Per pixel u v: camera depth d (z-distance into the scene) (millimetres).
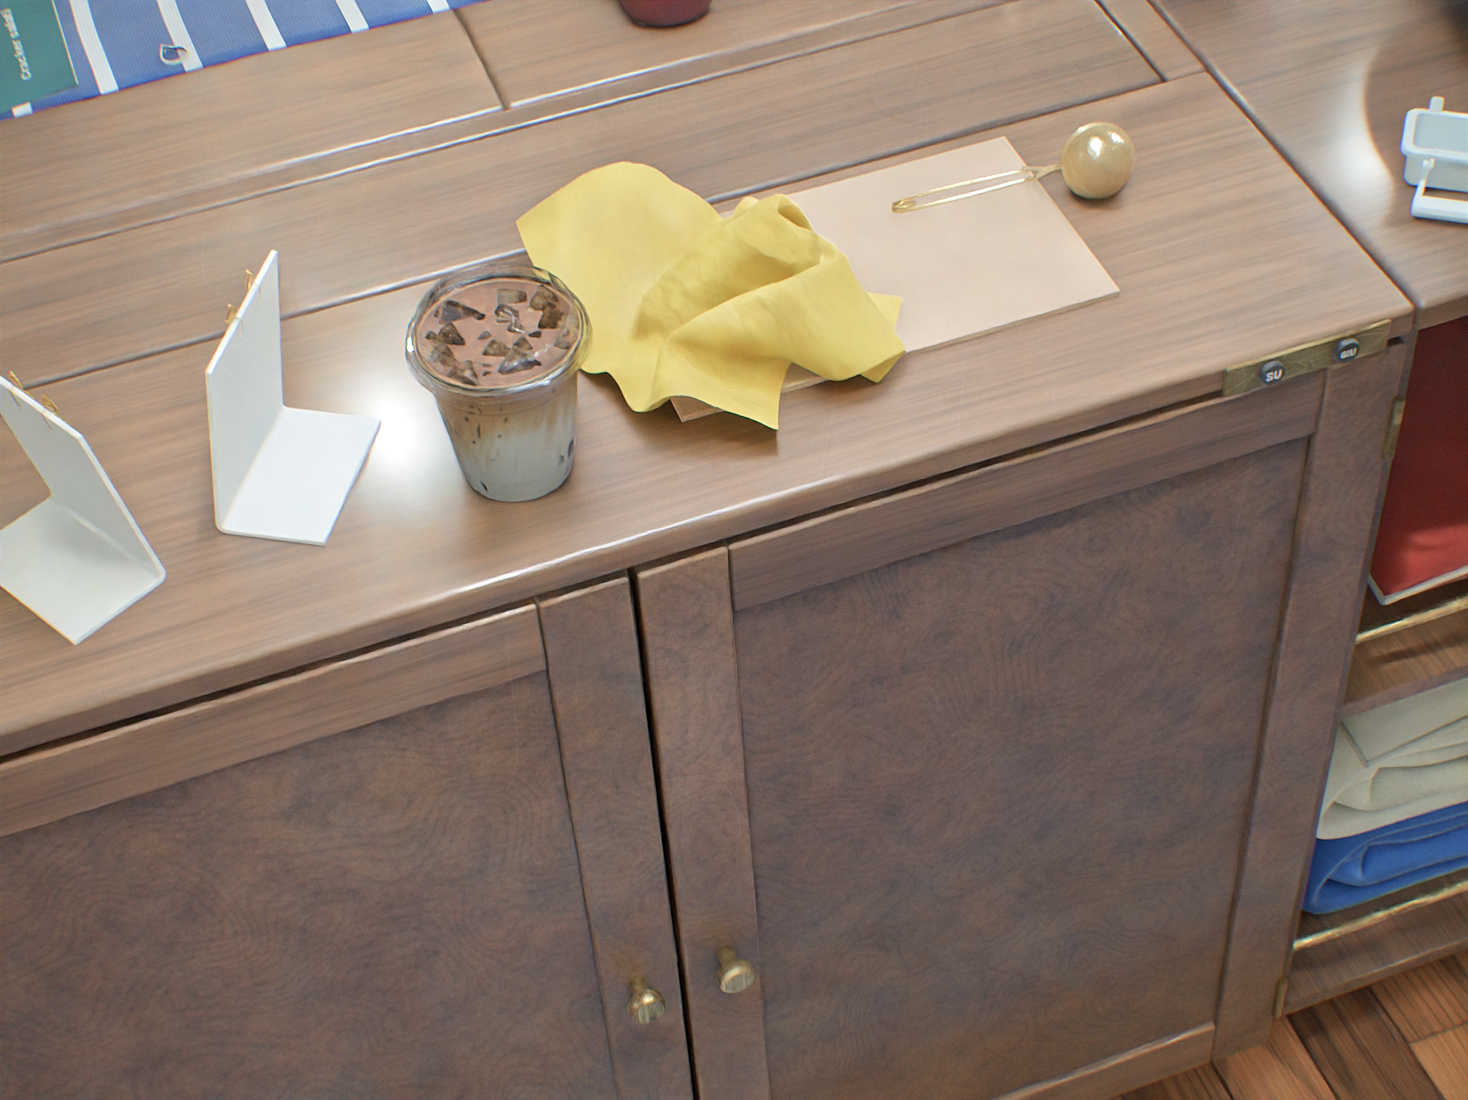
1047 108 1578
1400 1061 2074
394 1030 1565
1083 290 1441
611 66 1636
